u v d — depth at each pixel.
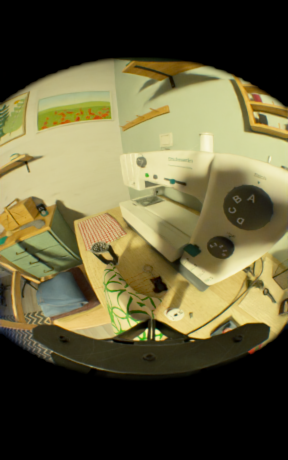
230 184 0.078
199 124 0.216
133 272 0.242
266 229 0.059
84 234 0.371
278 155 0.084
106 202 0.989
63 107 0.238
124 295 0.109
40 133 0.321
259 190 0.050
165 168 0.174
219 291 0.161
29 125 0.209
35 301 0.464
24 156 0.294
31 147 0.355
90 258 0.282
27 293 0.510
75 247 0.764
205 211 0.122
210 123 0.184
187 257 0.195
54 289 0.263
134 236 0.355
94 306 0.284
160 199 0.381
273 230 0.052
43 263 0.535
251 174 0.055
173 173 0.165
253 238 0.074
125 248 0.313
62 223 0.733
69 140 0.490
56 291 0.256
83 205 0.883
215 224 0.115
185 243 0.203
